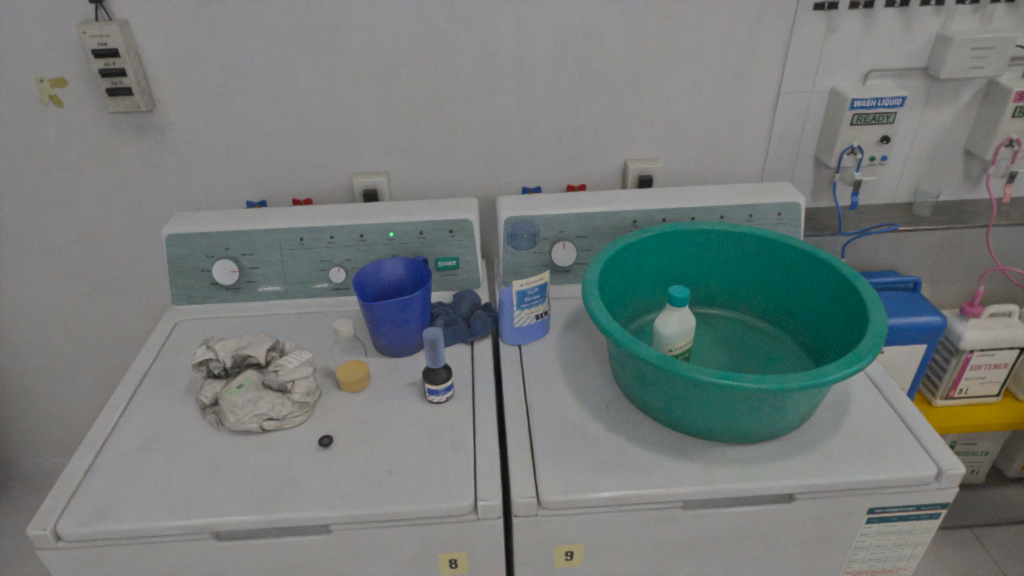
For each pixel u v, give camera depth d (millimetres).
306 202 1654
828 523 1022
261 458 1030
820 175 1742
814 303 1168
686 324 1019
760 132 1673
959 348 1643
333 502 956
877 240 1867
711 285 1293
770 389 880
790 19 1522
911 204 1791
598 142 1662
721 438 1015
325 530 978
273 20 1458
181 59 1492
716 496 968
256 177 1660
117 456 1042
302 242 1358
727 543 1036
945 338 1689
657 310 1304
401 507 946
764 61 1573
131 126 1570
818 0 1495
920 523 1036
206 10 1439
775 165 1718
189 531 942
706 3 1492
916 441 1023
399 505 949
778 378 891
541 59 1540
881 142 1595
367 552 995
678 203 1378
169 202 1684
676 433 1050
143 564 979
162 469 1017
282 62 1509
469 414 1099
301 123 1590
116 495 978
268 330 1309
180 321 1353
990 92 1620
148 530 936
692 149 1688
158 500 968
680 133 1662
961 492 1994
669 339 1018
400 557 1006
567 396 1128
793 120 1652
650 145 1675
